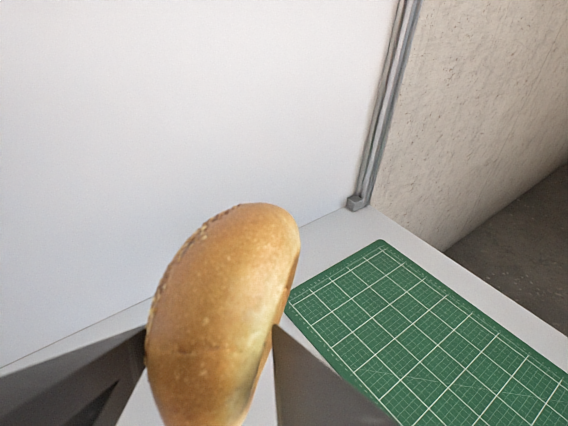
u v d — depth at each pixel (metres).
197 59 0.465
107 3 0.375
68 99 0.398
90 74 0.399
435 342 0.595
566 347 0.606
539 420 0.505
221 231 0.093
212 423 0.081
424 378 0.544
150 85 0.445
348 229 0.821
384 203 1.170
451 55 0.961
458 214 1.752
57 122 0.403
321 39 0.575
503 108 1.400
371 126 0.781
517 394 0.533
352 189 0.874
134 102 0.444
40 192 0.430
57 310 0.531
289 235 0.102
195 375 0.077
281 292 0.092
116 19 0.387
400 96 0.909
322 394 0.065
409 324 0.620
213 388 0.077
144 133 0.473
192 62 0.463
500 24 1.042
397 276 0.709
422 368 0.557
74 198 0.460
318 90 0.629
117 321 0.594
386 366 0.556
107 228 0.512
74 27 0.368
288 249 0.098
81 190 0.460
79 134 0.424
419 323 0.623
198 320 0.079
